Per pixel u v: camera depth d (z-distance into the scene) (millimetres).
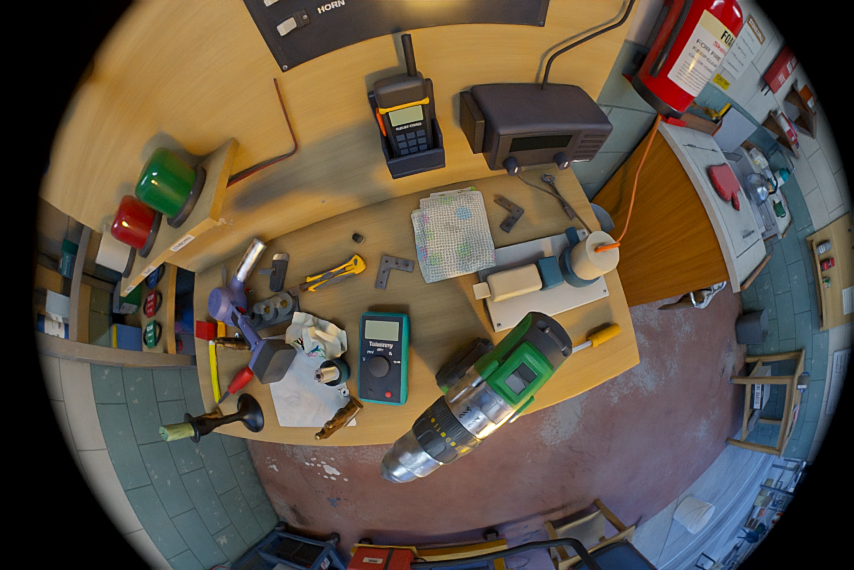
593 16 130
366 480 1009
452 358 387
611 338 376
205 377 384
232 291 376
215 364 387
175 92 87
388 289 421
